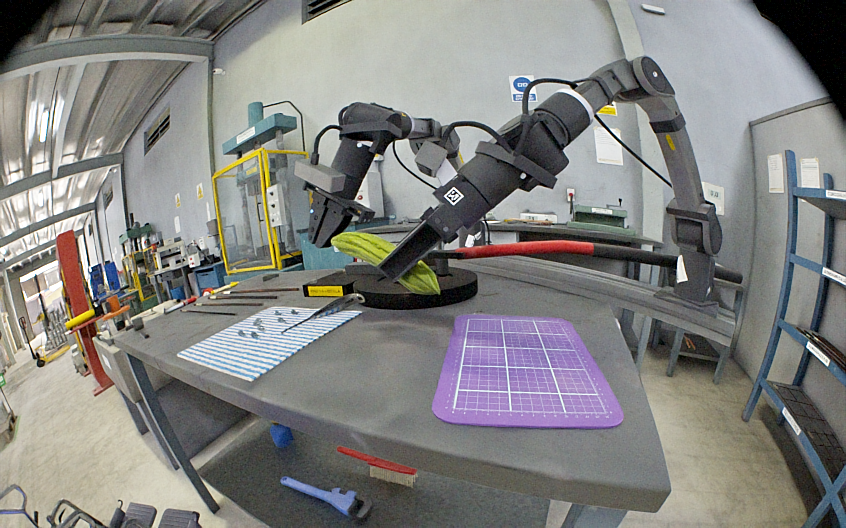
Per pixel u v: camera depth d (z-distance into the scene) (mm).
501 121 1860
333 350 416
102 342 1077
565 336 388
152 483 1154
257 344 457
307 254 2489
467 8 1353
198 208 3805
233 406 1591
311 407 298
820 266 367
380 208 2449
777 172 658
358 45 1875
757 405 1108
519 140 235
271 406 314
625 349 347
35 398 2089
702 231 315
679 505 808
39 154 2001
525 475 205
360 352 403
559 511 962
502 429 245
